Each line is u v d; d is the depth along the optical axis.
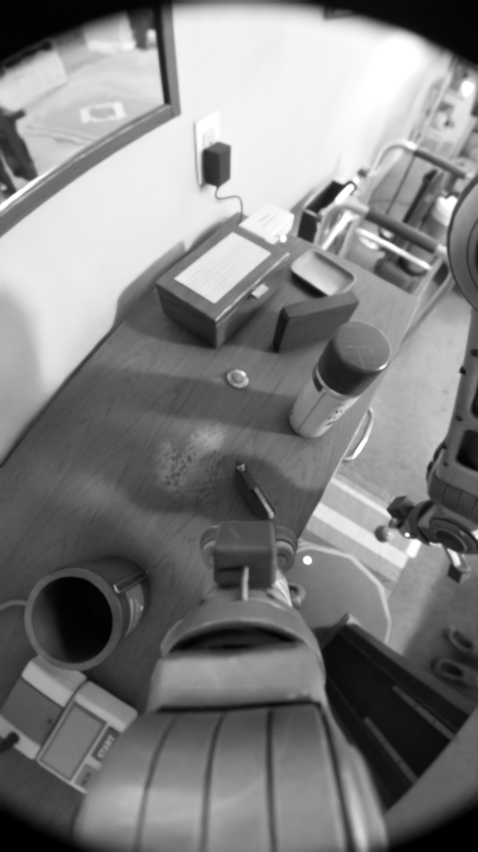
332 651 0.839
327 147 0.889
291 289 0.578
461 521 0.313
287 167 0.754
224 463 0.471
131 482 0.457
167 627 0.399
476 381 0.191
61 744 0.300
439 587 1.211
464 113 2.115
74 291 0.427
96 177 0.339
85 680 0.362
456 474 0.265
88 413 0.487
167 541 0.434
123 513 0.443
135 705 0.364
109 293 0.496
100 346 0.556
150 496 0.452
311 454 0.480
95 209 0.370
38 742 0.299
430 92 1.803
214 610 0.119
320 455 0.480
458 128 2.261
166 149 0.399
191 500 0.453
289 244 0.617
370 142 1.270
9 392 0.421
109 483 0.455
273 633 0.115
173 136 0.392
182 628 0.118
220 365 0.521
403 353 1.555
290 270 0.593
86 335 0.506
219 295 0.462
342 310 0.465
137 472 0.462
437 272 1.762
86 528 0.434
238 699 0.091
